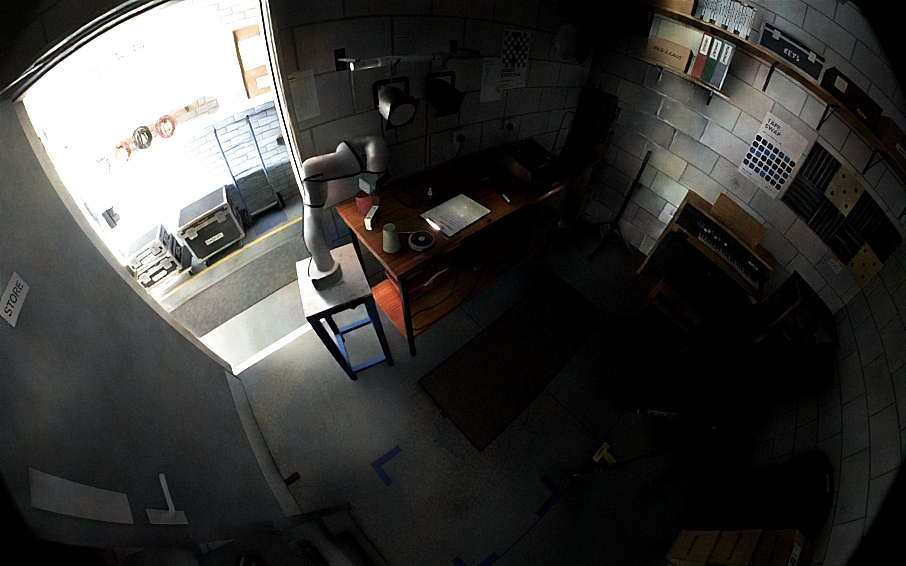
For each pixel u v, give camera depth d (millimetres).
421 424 1507
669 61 1275
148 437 467
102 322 476
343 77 959
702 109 1425
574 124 1842
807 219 982
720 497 807
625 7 1306
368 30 868
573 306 2103
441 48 1135
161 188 1742
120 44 687
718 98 1262
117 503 206
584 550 975
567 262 2430
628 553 909
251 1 1288
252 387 1535
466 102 1487
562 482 1270
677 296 1607
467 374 1725
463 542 1059
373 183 925
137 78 1000
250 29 1469
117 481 250
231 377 1415
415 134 1422
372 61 842
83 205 1093
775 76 762
